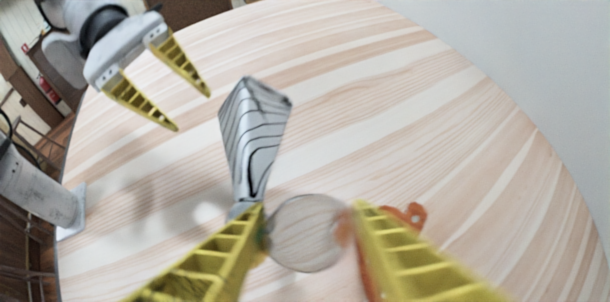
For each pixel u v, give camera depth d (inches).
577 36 5.48
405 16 25.12
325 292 9.72
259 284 10.23
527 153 12.10
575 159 8.93
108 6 6.87
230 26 26.79
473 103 15.65
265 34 24.12
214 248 3.15
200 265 2.72
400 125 15.05
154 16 7.04
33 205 8.29
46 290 30.50
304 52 21.08
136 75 23.41
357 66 19.17
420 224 9.41
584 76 6.16
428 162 13.15
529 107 13.66
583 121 7.39
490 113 14.86
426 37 21.99
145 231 12.19
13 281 19.09
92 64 5.85
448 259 2.02
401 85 17.38
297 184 13.35
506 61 14.55
